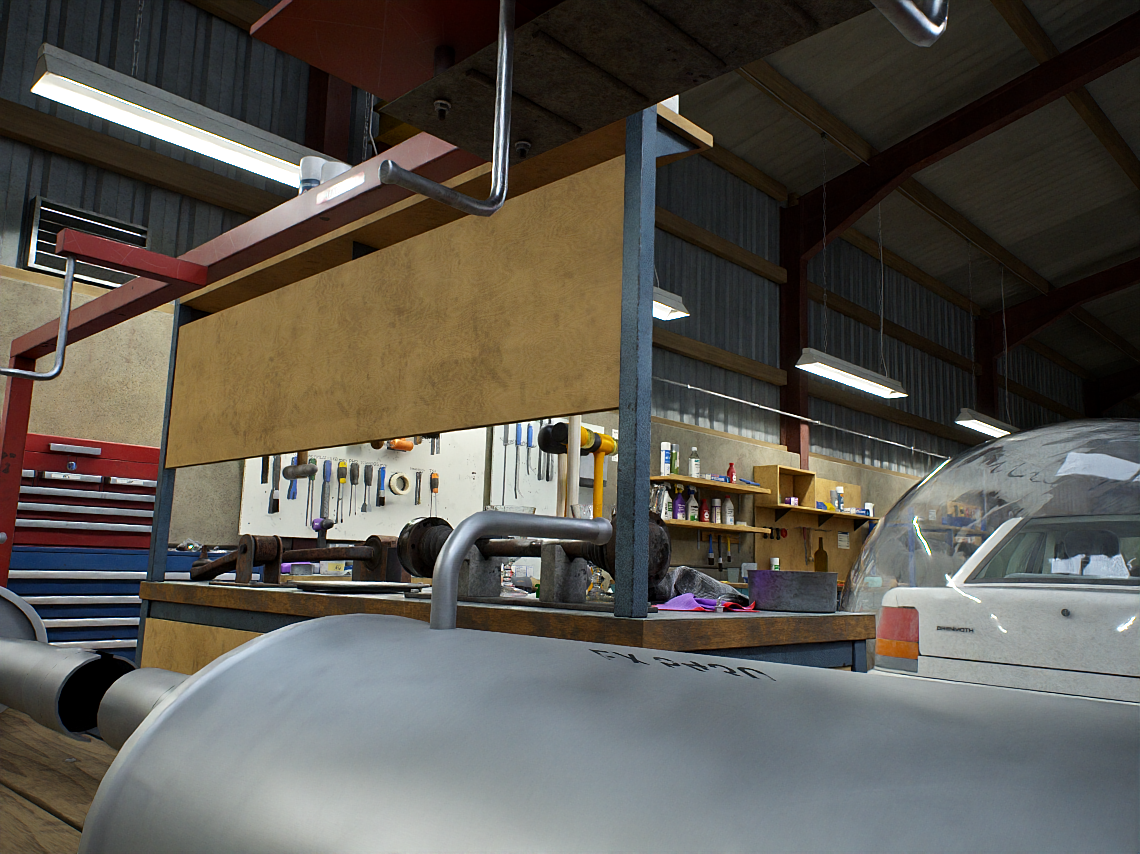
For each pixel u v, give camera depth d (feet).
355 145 16.025
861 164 25.050
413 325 4.819
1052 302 35.813
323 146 14.793
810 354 21.801
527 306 4.188
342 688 0.926
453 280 4.620
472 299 4.488
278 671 1.028
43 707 2.094
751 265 24.868
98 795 1.001
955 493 32.911
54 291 11.707
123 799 0.982
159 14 13.775
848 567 26.466
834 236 25.690
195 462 6.502
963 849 0.479
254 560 6.219
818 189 25.979
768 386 25.472
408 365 4.802
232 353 6.318
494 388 4.277
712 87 22.131
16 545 10.086
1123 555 48.612
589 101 2.253
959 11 20.941
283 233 3.684
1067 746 0.540
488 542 4.632
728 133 24.015
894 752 0.568
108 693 1.891
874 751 0.575
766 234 26.139
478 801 0.676
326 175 6.045
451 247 4.670
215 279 4.322
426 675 0.895
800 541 24.621
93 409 11.915
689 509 20.478
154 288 4.562
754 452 23.437
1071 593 11.008
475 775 0.703
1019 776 0.517
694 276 23.283
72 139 12.418
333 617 1.209
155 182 13.289
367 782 0.761
